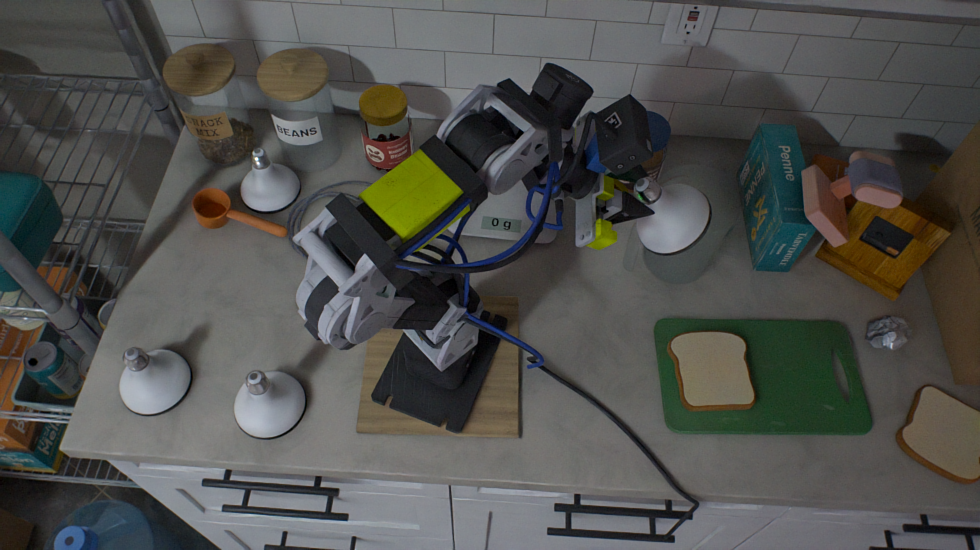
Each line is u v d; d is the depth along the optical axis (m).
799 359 1.014
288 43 1.133
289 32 1.115
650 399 0.986
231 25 1.110
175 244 1.101
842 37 1.061
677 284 1.087
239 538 1.457
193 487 1.127
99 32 1.147
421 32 1.101
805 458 0.947
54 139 1.370
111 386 0.973
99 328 1.354
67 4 1.104
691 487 0.923
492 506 1.111
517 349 1.012
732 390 0.972
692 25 1.053
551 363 1.011
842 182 1.007
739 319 1.058
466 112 0.709
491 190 0.690
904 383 1.009
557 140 0.700
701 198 0.859
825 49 1.081
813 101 1.169
